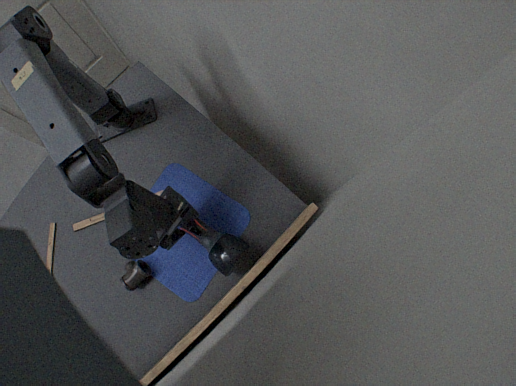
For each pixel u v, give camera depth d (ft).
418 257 0.310
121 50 4.896
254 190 1.985
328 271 0.624
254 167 2.021
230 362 0.658
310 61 1.150
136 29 2.785
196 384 0.732
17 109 3.951
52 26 3.473
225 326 1.342
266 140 2.710
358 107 1.166
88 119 2.178
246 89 1.993
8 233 0.331
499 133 0.314
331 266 0.636
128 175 2.048
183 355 1.835
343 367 0.259
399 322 0.242
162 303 1.835
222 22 1.393
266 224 1.931
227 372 0.598
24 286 0.287
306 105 1.523
